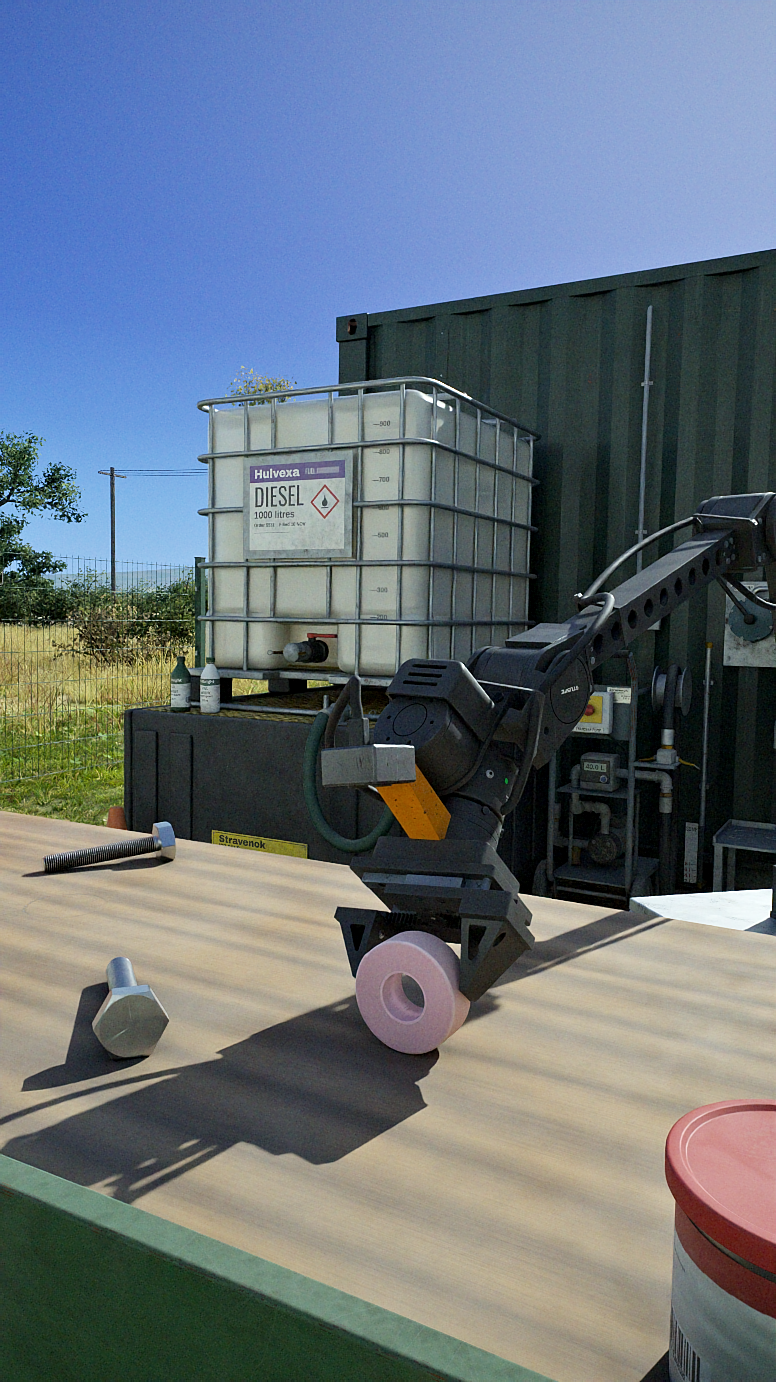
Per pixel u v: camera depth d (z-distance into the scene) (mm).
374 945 631
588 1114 523
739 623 3819
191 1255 284
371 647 3326
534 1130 505
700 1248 318
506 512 3903
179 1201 441
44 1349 310
